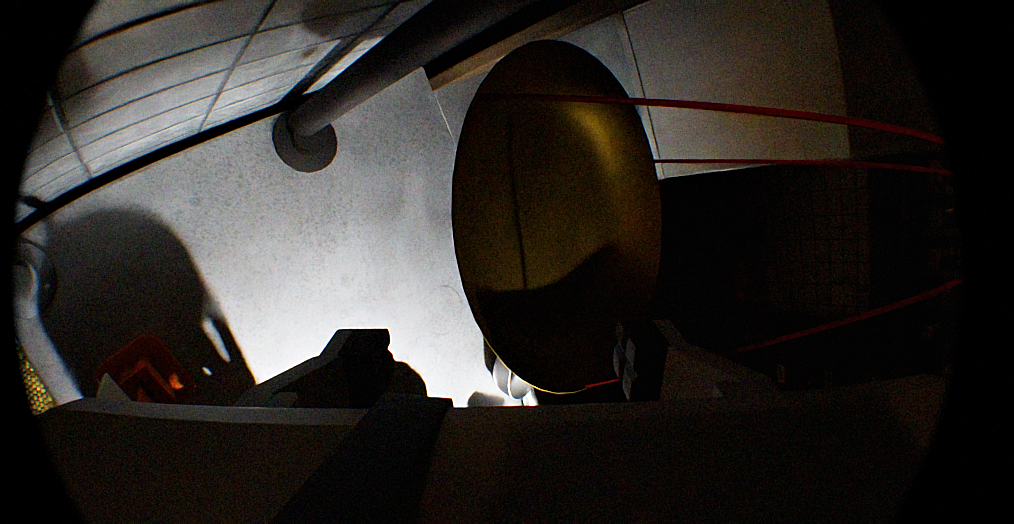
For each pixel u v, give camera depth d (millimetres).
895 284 1343
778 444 59
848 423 61
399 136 497
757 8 343
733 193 1451
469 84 620
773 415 65
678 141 462
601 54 480
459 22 209
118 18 115
